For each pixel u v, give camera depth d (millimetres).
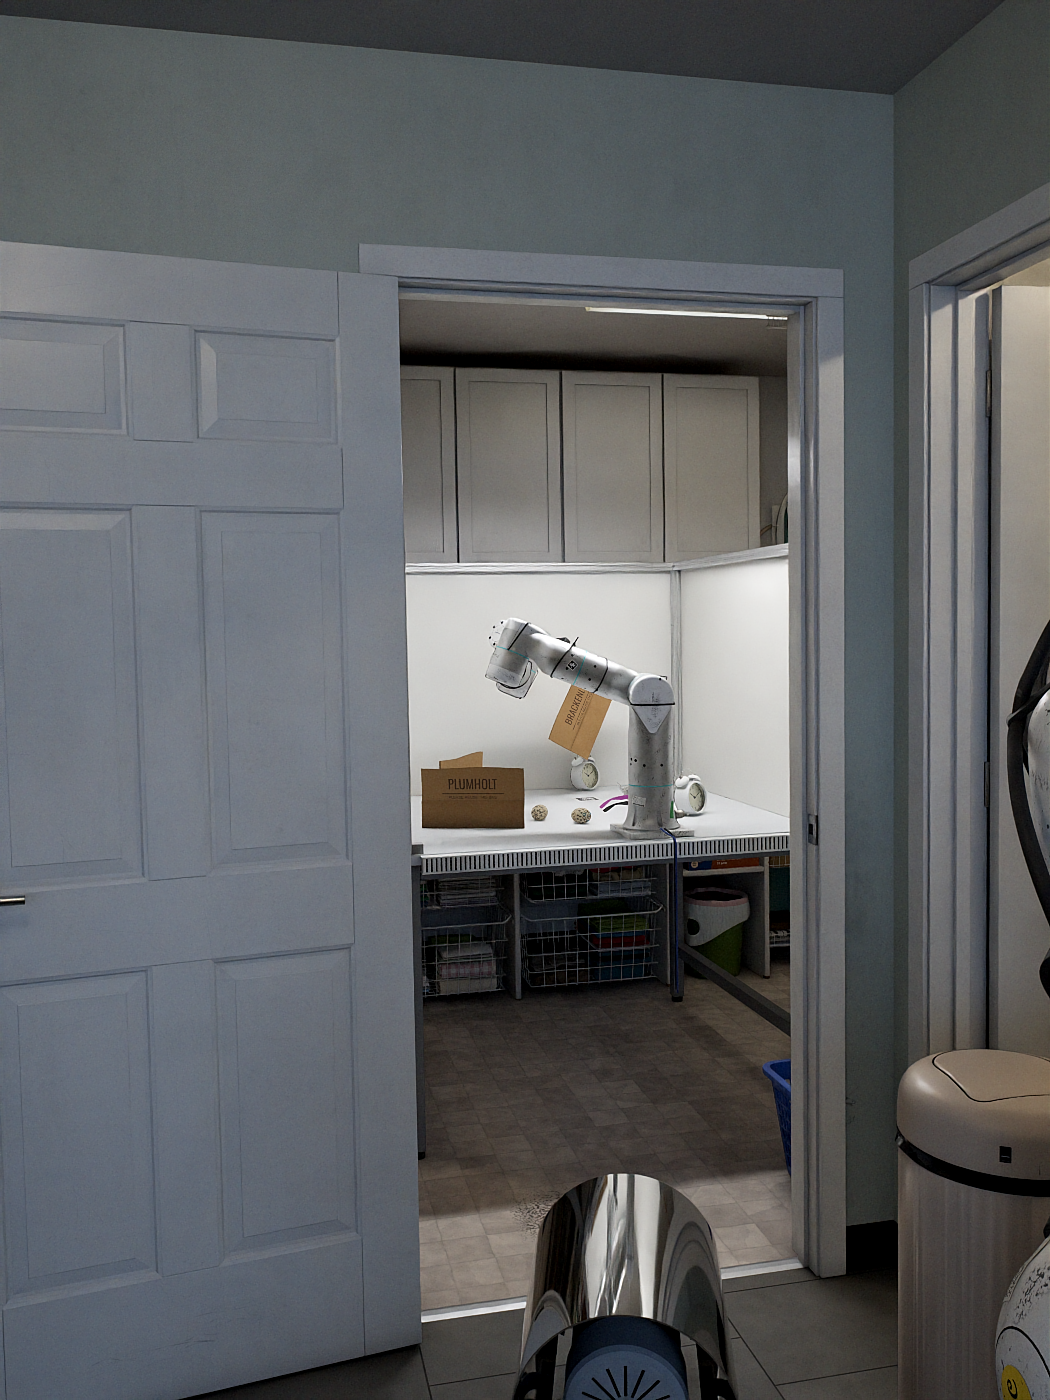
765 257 2388
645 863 3226
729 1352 1768
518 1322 2375
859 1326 2341
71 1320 2065
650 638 4349
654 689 3231
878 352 2451
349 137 2199
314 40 2167
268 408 2115
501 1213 2820
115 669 2046
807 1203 2553
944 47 2234
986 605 2385
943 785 2377
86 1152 2063
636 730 3264
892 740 2502
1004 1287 1611
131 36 2108
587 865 3187
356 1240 2239
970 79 2173
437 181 2238
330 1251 2222
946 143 2253
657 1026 4125
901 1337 1765
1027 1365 437
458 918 4957
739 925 4670
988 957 2578
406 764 2232
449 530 4537
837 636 2450
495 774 3438
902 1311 1758
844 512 2453
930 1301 1684
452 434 4521
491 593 4197
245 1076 2154
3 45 2063
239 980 2143
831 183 2411
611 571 4300
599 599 4294
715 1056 3827
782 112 2380
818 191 2405
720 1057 3818
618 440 4671
